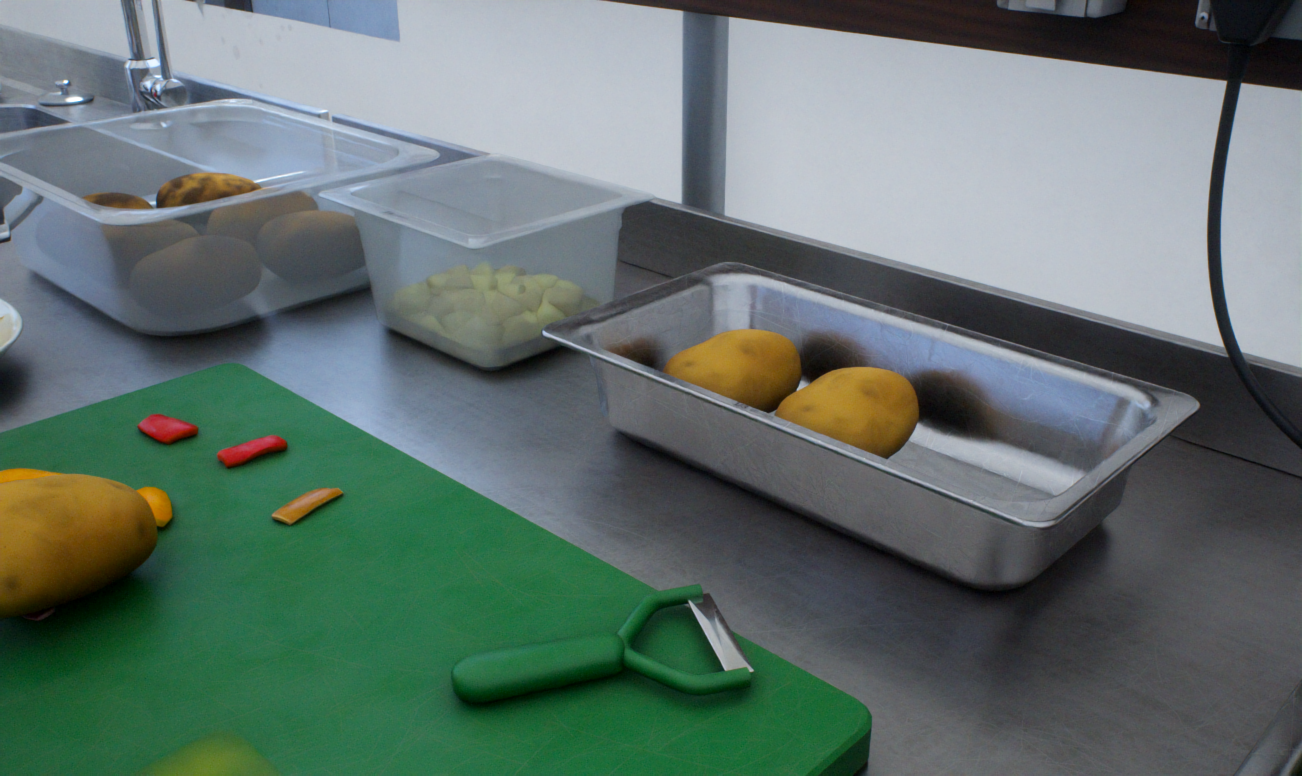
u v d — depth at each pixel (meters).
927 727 0.481
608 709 0.460
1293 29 0.612
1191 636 0.537
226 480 0.621
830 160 0.959
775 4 0.873
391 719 0.454
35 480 0.505
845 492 0.587
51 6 1.945
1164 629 0.542
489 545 0.566
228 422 0.682
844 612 0.552
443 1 1.236
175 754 0.436
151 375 0.789
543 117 1.186
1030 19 0.745
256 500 0.603
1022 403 0.666
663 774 0.428
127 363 0.807
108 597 0.525
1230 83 0.621
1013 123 0.844
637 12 1.052
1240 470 0.679
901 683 0.506
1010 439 0.677
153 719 0.453
